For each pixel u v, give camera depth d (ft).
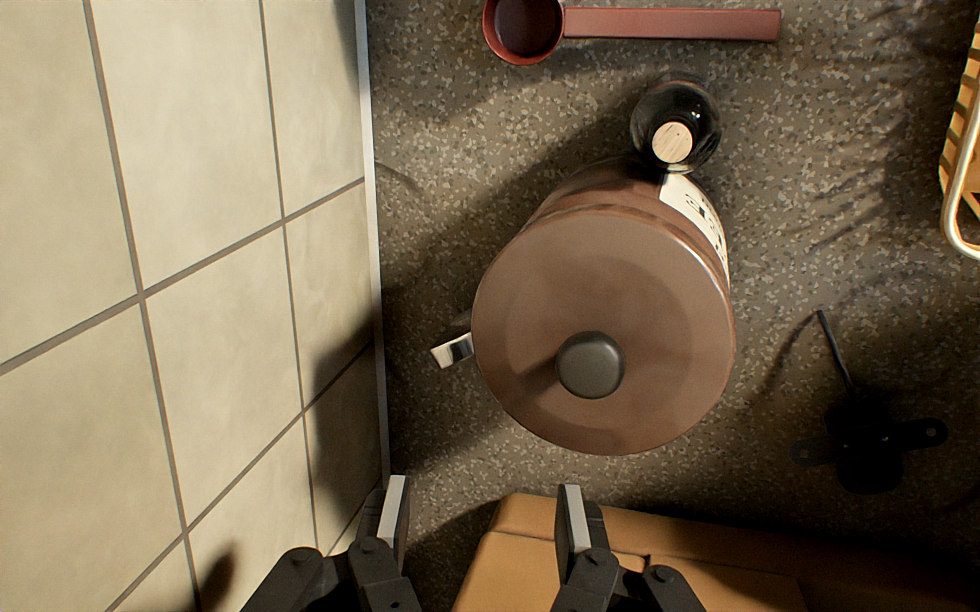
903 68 1.178
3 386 0.701
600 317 0.980
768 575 1.392
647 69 1.268
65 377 0.773
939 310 1.302
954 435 1.378
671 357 0.978
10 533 0.726
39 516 0.759
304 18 1.162
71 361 0.778
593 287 0.967
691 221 1.045
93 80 0.768
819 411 1.422
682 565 1.414
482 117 1.364
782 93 1.232
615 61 1.275
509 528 1.515
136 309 0.864
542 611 1.305
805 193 1.282
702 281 0.938
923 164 1.222
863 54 1.184
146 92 0.844
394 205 1.469
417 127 1.400
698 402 0.999
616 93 1.294
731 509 1.545
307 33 1.175
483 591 1.347
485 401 1.588
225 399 1.059
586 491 1.612
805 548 1.461
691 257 0.931
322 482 1.397
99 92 0.777
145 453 0.905
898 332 1.332
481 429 1.616
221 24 0.963
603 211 0.943
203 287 0.983
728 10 1.183
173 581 0.986
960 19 1.137
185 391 0.969
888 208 1.260
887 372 1.363
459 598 1.337
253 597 0.657
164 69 0.869
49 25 0.710
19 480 0.730
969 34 1.141
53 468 0.770
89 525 0.827
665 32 1.201
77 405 0.792
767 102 1.243
